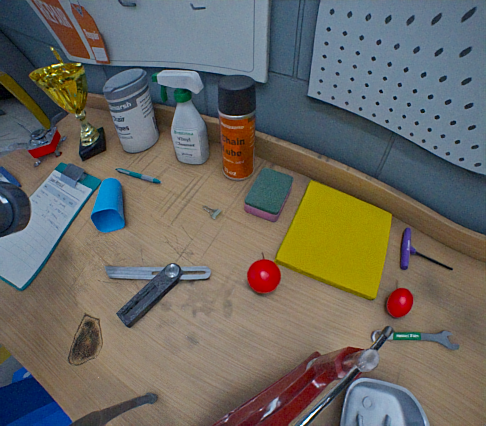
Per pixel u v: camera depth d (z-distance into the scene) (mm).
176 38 421
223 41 391
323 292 406
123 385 308
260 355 351
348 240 441
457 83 260
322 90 387
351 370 153
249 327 377
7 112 2345
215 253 448
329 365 193
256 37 358
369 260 418
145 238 463
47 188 537
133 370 325
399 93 308
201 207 501
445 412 289
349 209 478
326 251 430
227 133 442
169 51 457
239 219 486
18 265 412
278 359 346
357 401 293
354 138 442
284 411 176
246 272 428
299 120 479
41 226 469
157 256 443
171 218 488
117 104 467
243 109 398
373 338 345
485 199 354
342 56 315
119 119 503
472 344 334
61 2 486
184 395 308
